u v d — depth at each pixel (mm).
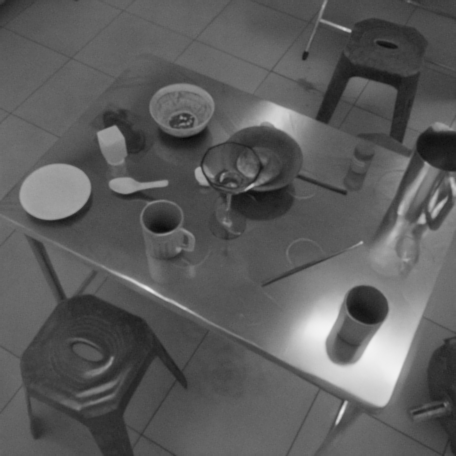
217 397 1807
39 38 2689
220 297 1163
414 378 1860
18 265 2039
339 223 1270
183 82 1493
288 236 1247
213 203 1288
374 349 1113
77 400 1342
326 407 1801
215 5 2861
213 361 1870
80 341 1425
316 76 2608
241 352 1890
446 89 2588
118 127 1401
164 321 1940
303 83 2580
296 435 1754
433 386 1738
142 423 1757
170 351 1884
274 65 2639
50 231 1236
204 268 1198
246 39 2730
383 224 1272
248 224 1261
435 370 1708
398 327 1140
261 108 1451
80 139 1378
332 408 1800
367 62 2001
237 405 1796
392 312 1157
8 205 1269
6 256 2057
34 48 2651
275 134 1323
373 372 1089
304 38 2747
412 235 1258
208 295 1165
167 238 1137
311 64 2650
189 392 1813
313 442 1743
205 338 1912
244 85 2563
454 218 1286
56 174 1308
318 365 1093
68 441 1723
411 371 1872
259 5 2872
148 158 1353
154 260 1205
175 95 1415
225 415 1778
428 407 1633
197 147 1375
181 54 2659
